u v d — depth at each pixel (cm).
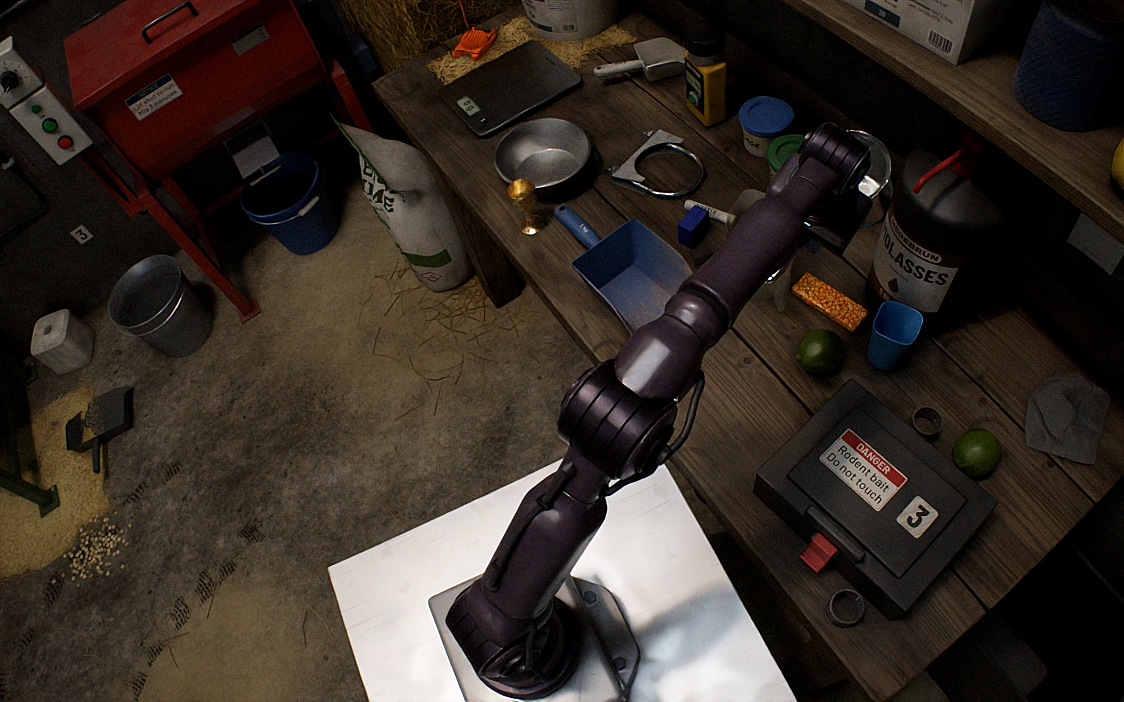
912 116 106.3
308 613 185.6
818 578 89.3
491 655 64.2
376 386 218.5
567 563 56.7
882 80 107.6
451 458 202.2
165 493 212.1
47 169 211.7
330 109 261.6
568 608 80.7
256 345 235.1
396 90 153.9
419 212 201.3
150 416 228.3
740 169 126.4
